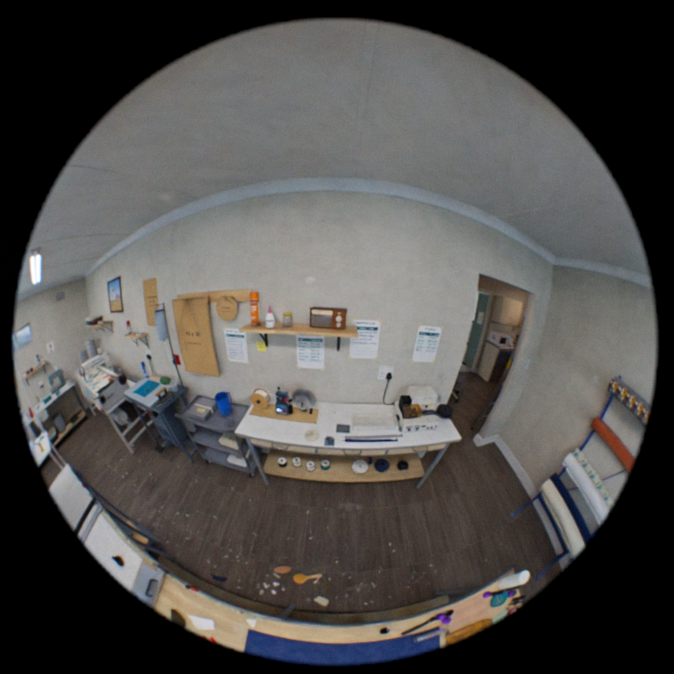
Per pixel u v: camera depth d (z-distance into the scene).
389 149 0.539
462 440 1.974
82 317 1.131
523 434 1.308
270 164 0.687
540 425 1.076
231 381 1.520
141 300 1.257
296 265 1.173
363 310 1.268
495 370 3.241
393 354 1.374
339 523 1.122
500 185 0.484
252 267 1.178
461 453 1.766
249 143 0.458
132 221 0.702
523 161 0.214
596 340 0.449
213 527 0.828
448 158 0.477
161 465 1.200
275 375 1.472
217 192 0.884
